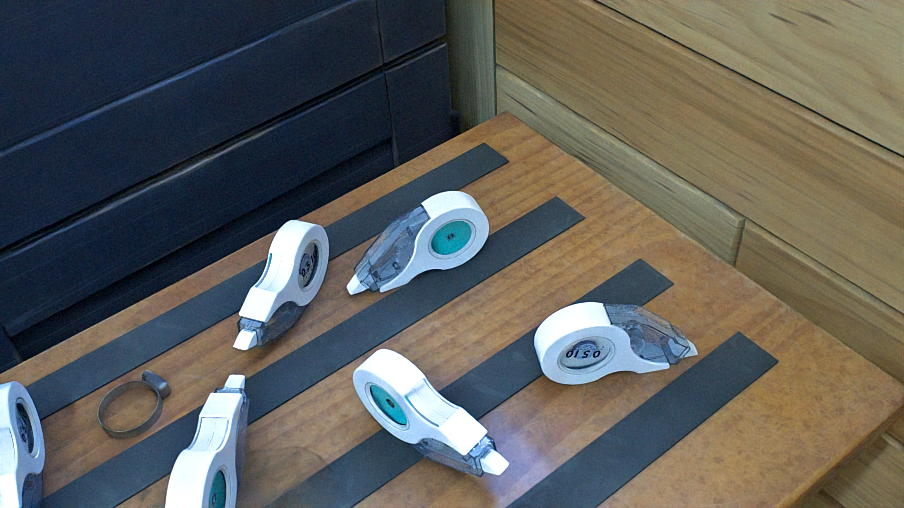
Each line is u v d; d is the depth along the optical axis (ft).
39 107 1.546
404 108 2.101
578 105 2.046
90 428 1.430
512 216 1.728
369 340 1.523
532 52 2.085
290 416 1.426
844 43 1.428
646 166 1.961
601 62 1.911
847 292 1.679
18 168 1.563
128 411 1.449
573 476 1.322
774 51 1.543
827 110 1.516
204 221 1.895
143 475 1.359
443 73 2.123
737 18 1.571
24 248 1.658
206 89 1.723
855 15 1.390
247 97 1.795
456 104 2.474
